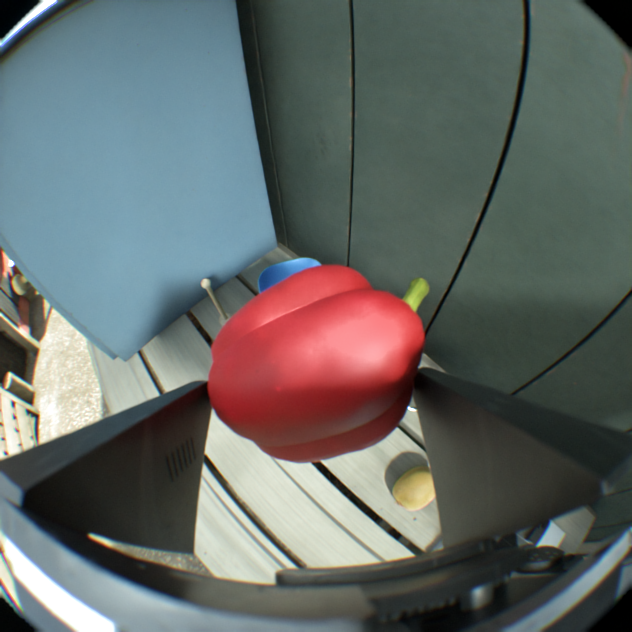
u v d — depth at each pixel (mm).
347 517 271
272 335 90
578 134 88
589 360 174
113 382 375
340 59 187
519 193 163
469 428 62
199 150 282
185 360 393
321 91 235
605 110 53
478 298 269
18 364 1197
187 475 81
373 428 95
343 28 153
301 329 85
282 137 336
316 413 81
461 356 348
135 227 286
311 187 370
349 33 155
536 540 185
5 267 1197
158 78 180
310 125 285
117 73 142
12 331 1091
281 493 291
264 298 105
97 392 1190
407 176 243
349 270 106
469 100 141
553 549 117
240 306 440
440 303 331
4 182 114
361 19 135
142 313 371
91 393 1186
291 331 86
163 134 235
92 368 1270
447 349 365
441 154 197
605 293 134
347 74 197
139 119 201
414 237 291
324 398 78
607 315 140
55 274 228
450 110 160
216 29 170
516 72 93
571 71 54
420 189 242
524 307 223
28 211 160
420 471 262
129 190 250
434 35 112
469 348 326
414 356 80
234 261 451
